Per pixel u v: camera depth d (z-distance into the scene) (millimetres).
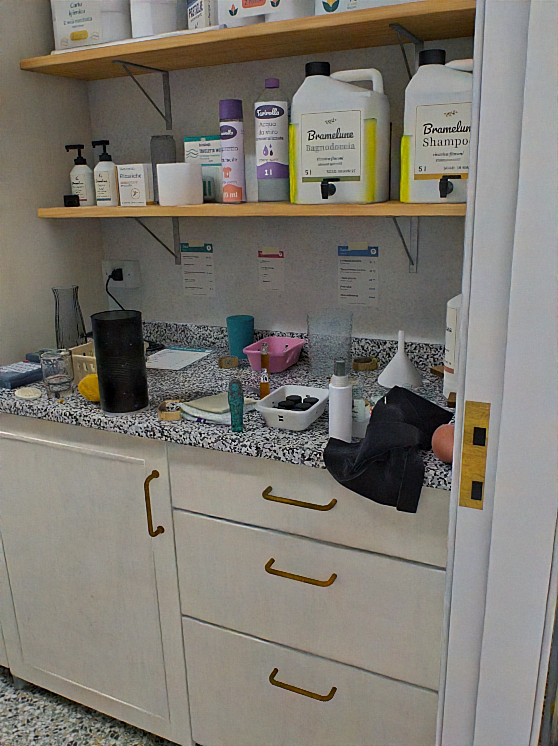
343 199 1334
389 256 1567
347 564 1176
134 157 1804
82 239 1852
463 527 843
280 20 1281
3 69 1547
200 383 1515
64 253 1794
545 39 644
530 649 834
